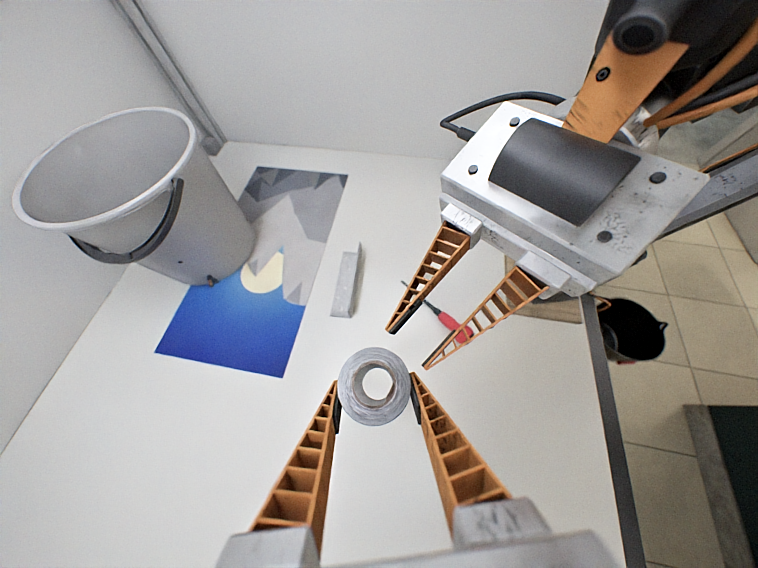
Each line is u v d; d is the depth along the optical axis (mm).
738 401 1207
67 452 414
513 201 136
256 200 648
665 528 1016
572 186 115
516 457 391
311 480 101
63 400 450
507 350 463
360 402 140
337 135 687
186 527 367
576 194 115
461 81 523
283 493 91
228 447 410
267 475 392
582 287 133
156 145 469
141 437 420
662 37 76
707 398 1218
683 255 1573
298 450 111
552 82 496
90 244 376
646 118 119
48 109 413
